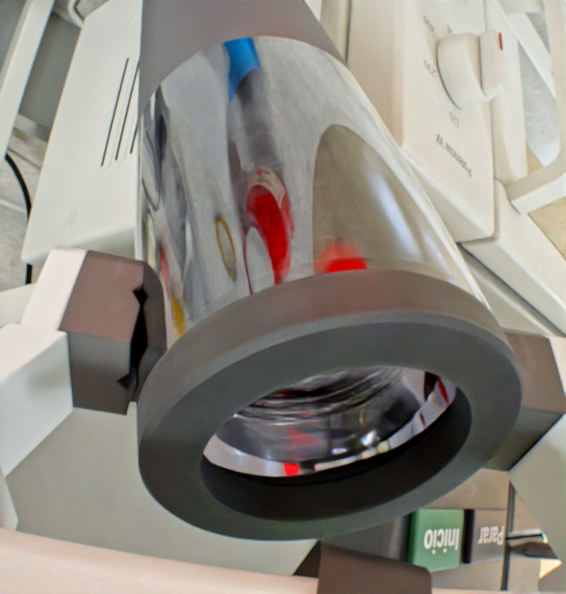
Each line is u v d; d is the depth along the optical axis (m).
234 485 0.089
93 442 0.333
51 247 0.456
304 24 0.126
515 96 0.417
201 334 0.067
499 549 0.272
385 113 0.280
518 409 0.079
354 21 0.310
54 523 0.339
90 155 0.454
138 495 0.298
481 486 0.266
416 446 0.092
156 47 0.132
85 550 0.053
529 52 0.469
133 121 0.426
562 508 0.088
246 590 0.053
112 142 0.435
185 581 0.053
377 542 0.212
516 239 0.379
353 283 0.065
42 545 0.052
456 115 0.326
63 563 0.051
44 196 0.488
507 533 0.293
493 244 0.361
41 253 0.467
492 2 0.411
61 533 0.332
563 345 0.095
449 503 0.241
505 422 0.080
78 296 0.082
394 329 0.063
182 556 0.268
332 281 0.065
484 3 0.403
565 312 0.472
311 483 0.096
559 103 0.366
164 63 0.122
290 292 0.065
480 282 0.423
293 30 0.119
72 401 0.090
